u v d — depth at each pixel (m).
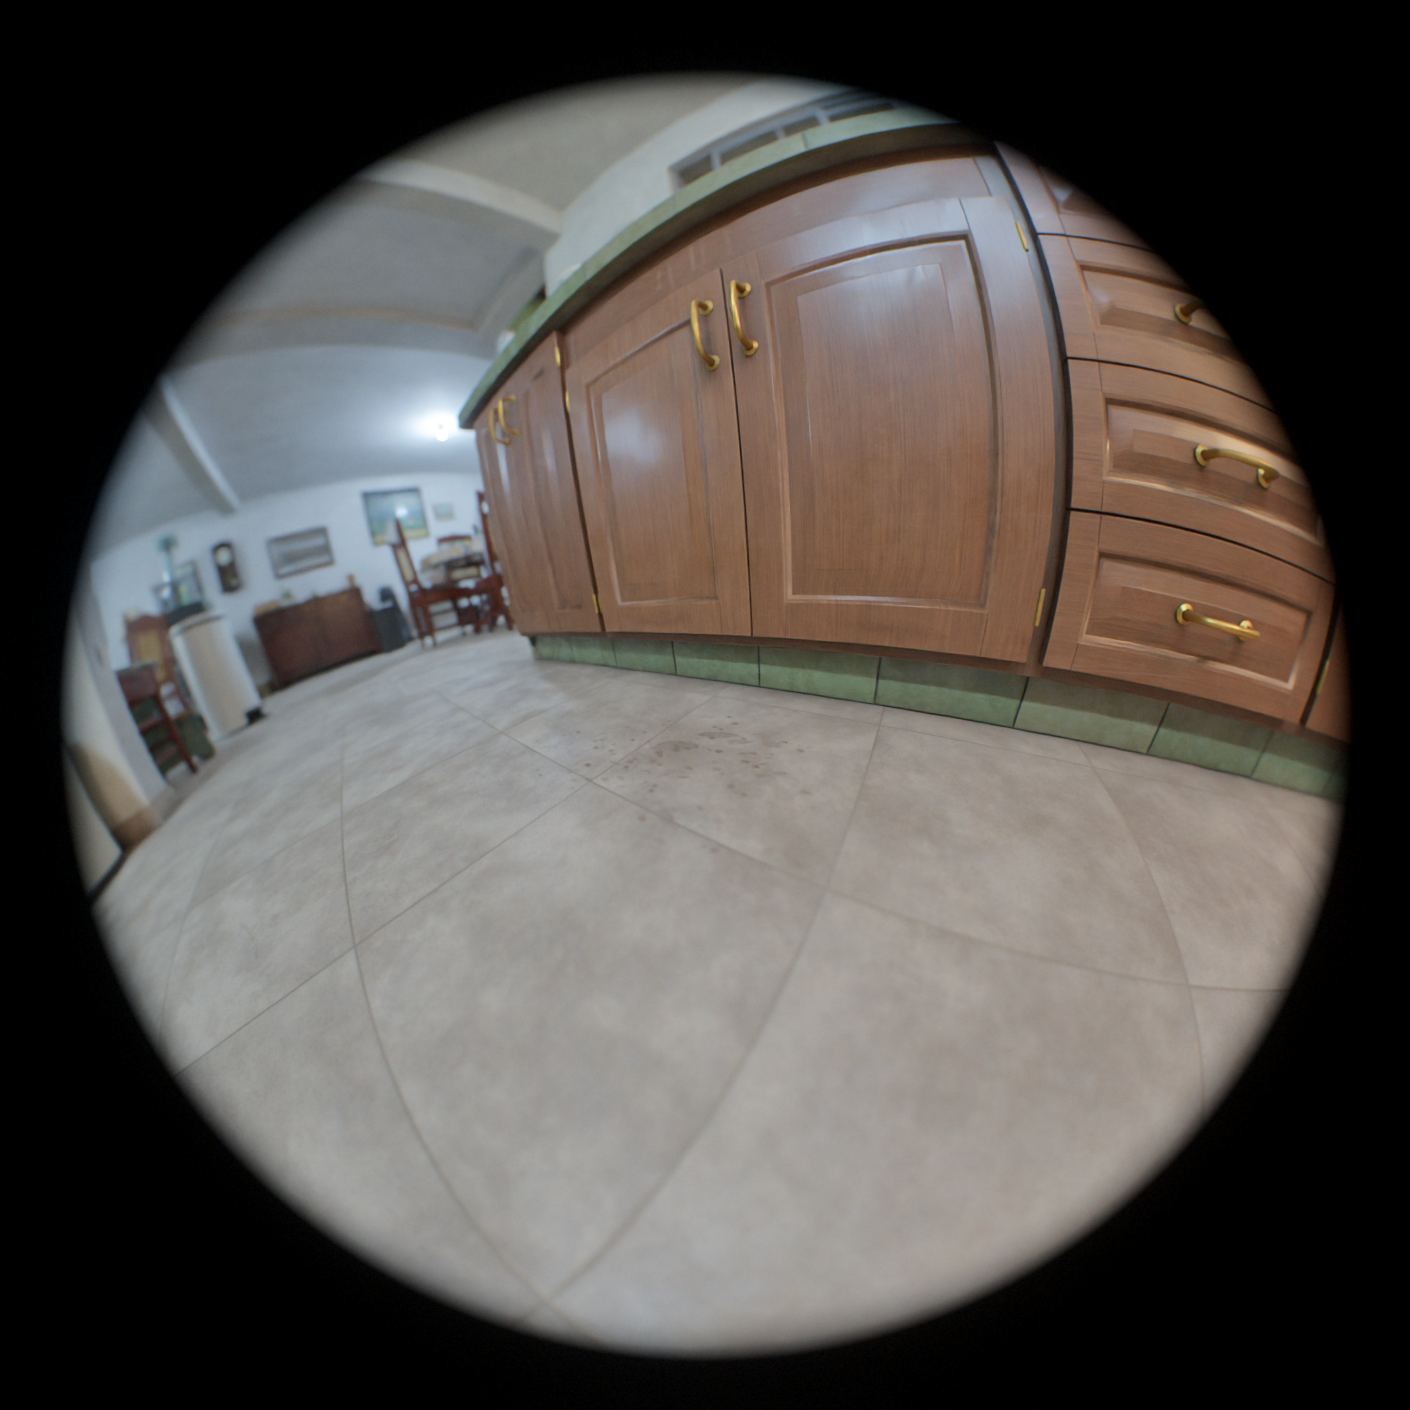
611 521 0.585
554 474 0.615
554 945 0.203
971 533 0.290
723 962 0.188
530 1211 0.057
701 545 0.500
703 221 0.228
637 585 0.614
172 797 0.314
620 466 0.510
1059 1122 0.055
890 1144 0.081
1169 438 0.108
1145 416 0.117
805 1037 0.140
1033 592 0.271
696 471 0.445
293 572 2.169
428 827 0.326
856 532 0.362
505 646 1.552
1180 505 0.130
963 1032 0.120
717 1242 0.052
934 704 0.447
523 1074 0.123
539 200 0.478
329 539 2.410
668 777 0.389
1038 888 0.183
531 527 0.732
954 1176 0.057
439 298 0.856
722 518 0.454
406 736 0.594
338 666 2.829
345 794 0.395
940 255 0.143
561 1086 0.120
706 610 0.545
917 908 0.200
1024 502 0.240
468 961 0.186
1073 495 0.205
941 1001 0.140
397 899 0.230
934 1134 0.079
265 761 0.550
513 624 2.701
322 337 0.616
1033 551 0.255
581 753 0.462
